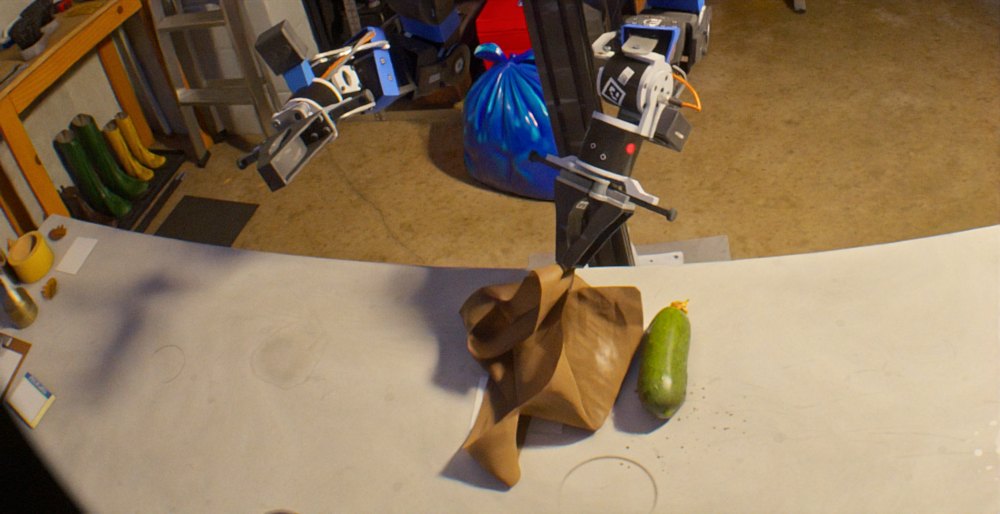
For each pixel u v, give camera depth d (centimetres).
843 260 78.9
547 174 201.9
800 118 231.3
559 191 69.3
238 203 213.7
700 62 273.0
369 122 258.7
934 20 277.9
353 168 231.3
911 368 62.6
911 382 60.9
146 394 60.1
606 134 67.4
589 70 86.0
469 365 69.8
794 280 77.3
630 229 193.1
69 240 87.1
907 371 62.3
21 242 78.8
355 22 245.7
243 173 231.4
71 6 199.3
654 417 62.1
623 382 66.7
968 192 184.9
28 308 66.6
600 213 66.6
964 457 51.1
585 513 51.9
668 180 211.2
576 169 68.0
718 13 308.8
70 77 210.1
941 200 184.3
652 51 75.6
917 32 271.2
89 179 198.3
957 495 47.4
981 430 53.3
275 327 74.2
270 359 69.1
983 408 55.6
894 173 198.7
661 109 70.1
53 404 53.5
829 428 57.9
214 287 80.4
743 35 288.1
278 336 72.8
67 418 52.2
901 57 256.3
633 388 65.8
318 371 68.0
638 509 52.0
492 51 206.2
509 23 241.1
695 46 81.9
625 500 53.1
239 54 215.8
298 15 251.4
